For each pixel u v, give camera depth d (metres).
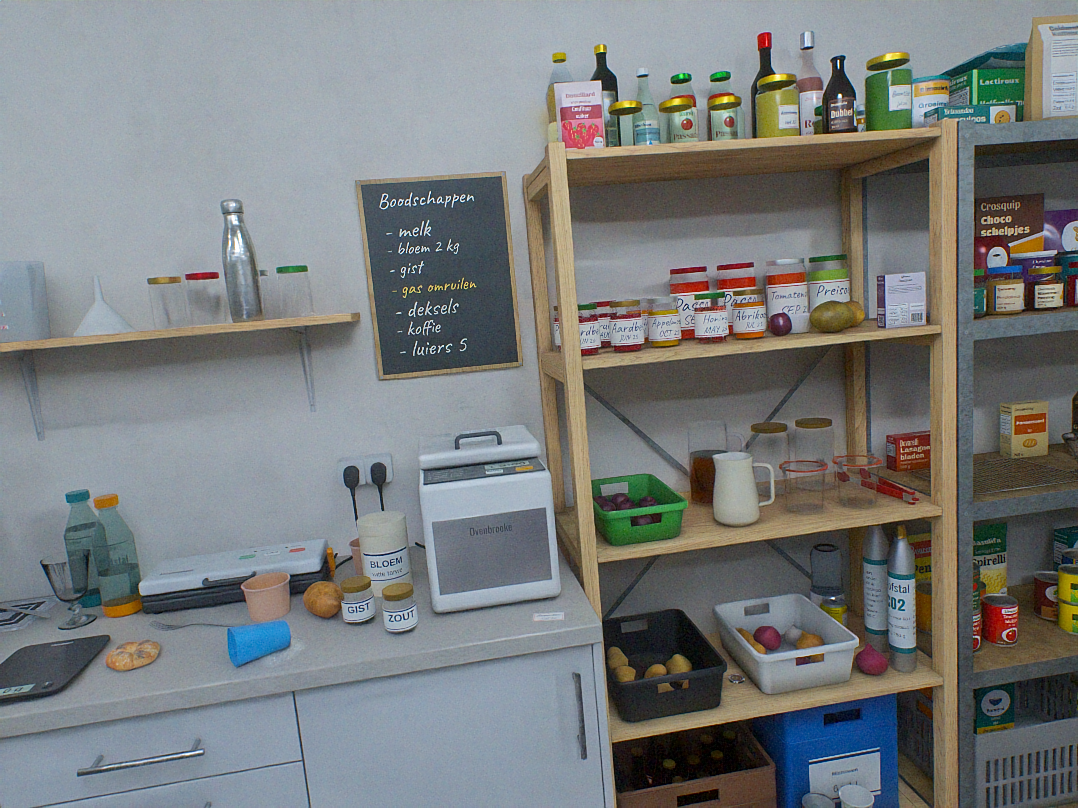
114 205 1.683
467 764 1.381
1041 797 1.850
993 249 1.798
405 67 1.740
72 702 1.243
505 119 1.792
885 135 1.532
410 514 1.887
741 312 1.647
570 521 1.806
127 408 1.746
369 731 1.342
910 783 1.990
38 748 1.253
